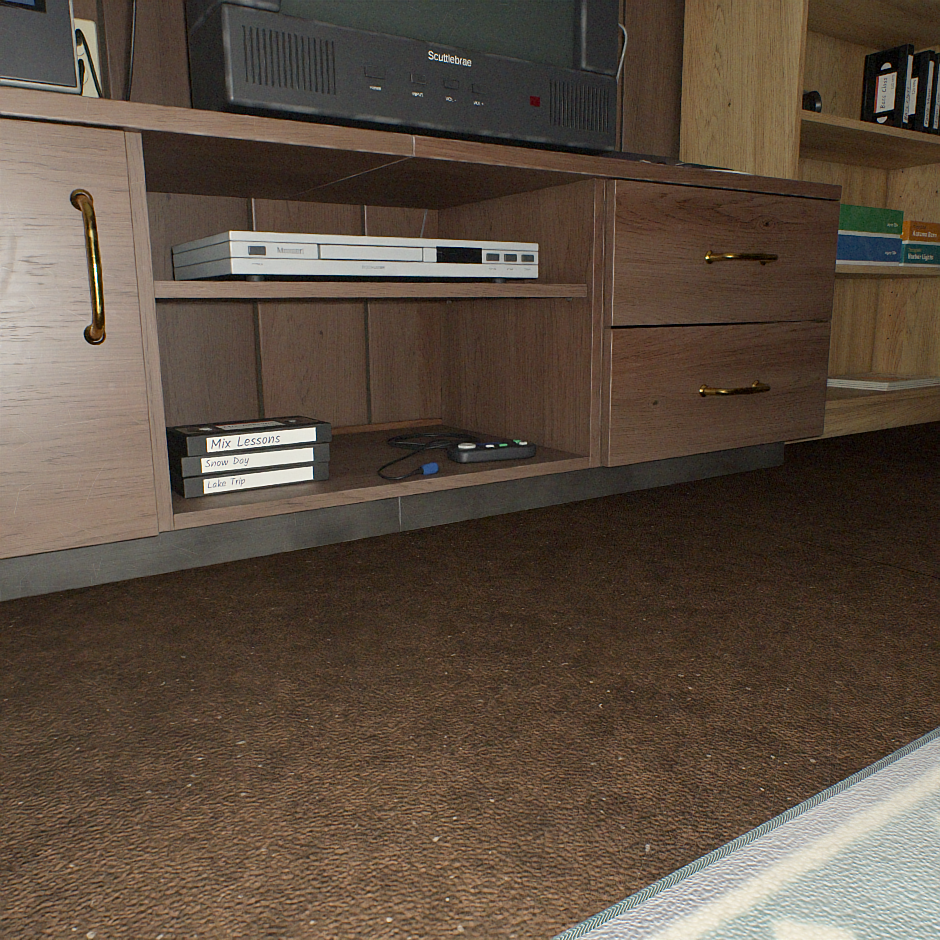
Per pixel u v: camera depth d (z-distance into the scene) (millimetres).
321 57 885
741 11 1671
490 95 1006
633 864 445
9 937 398
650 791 512
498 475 1134
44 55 777
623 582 899
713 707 618
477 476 1115
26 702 637
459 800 505
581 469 1270
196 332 1349
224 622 796
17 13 760
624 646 730
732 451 1458
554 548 1028
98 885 433
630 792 511
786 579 903
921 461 1565
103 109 785
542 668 687
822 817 475
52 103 762
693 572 930
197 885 432
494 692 645
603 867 443
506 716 607
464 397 1497
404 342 1561
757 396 1379
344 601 849
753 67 1662
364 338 1515
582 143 1094
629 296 1188
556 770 536
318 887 430
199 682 668
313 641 748
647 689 648
